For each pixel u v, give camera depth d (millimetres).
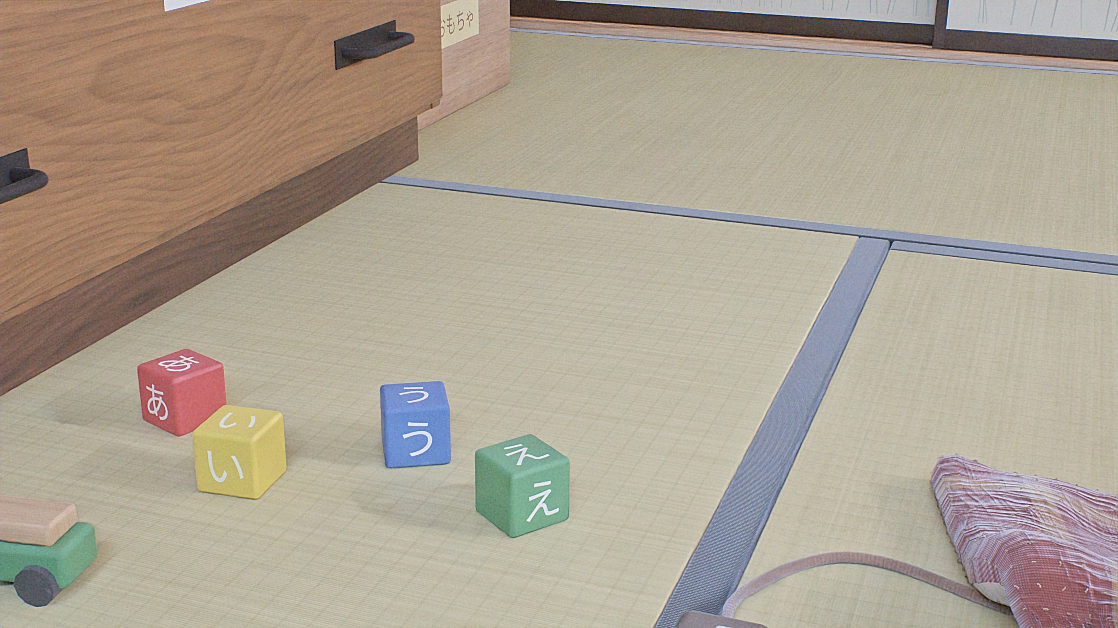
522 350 1024
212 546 764
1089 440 894
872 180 1458
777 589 728
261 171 1146
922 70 1996
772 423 914
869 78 1941
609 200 1382
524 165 1501
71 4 902
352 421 911
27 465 850
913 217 1339
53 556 700
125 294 1055
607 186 1429
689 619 663
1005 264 1212
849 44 2117
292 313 1089
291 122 1181
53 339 984
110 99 952
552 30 2273
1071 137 1637
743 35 2189
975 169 1502
